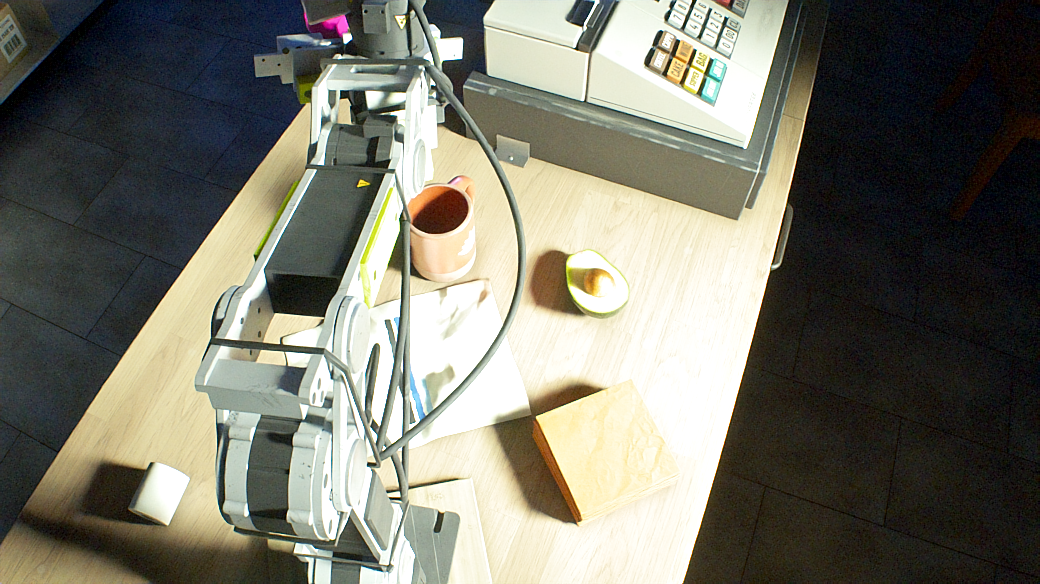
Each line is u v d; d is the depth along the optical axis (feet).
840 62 8.337
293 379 1.267
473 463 2.797
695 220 3.381
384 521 1.850
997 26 6.529
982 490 5.699
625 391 2.808
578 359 3.021
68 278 6.842
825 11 4.182
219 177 7.467
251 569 2.585
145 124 7.889
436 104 1.974
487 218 3.392
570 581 2.567
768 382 6.247
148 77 8.288
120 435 2.849
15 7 8.042
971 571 5.360
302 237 1.554
